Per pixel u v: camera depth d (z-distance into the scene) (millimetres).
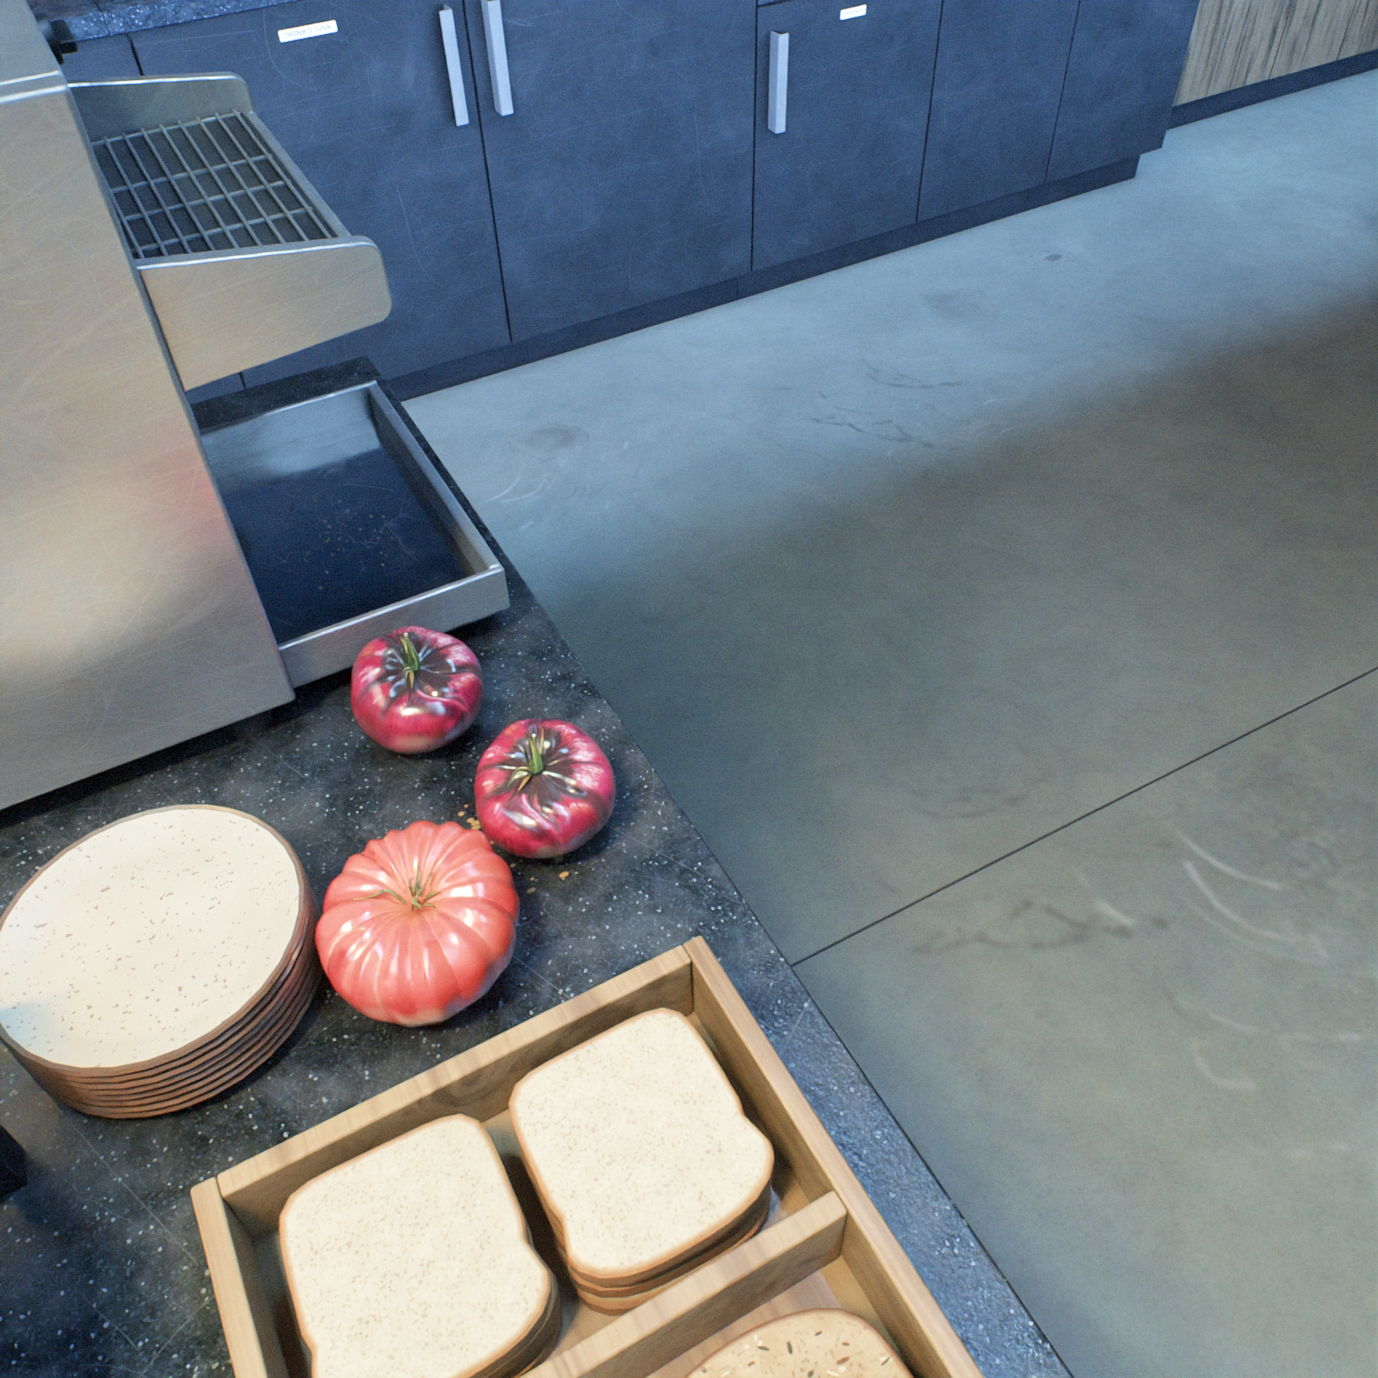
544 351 2878
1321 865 1805
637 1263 526
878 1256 522
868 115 2826
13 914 665
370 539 936
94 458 651
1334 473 2475
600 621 2232
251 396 1143
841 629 2196
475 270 2586
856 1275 562
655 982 621
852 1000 1670
